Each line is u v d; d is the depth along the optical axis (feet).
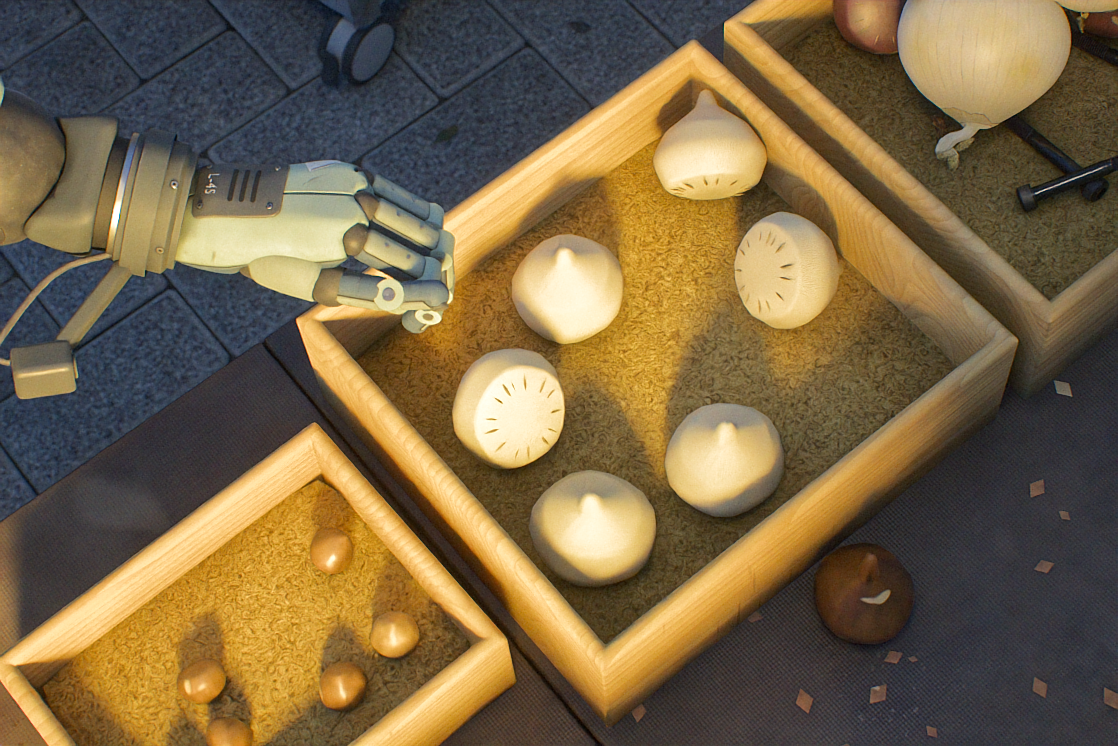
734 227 3.526
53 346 2.942
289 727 3.184
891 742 3.214
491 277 3.518
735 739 3.232
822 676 3.270
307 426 3.323
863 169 3.436
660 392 3.382
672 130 3.465
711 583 3.065
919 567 3.345
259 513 3.356
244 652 3.244
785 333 3.421
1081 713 3.216
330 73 6.797
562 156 3.456
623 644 3.022
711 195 3.496
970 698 3.238
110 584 3.208
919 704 3.239
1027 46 3.352
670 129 3.474
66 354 2.935
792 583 3.346
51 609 3.408
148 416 6.398
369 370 3.451
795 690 3.262
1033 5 3.360
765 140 3.469
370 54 6.798
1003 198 3.514
